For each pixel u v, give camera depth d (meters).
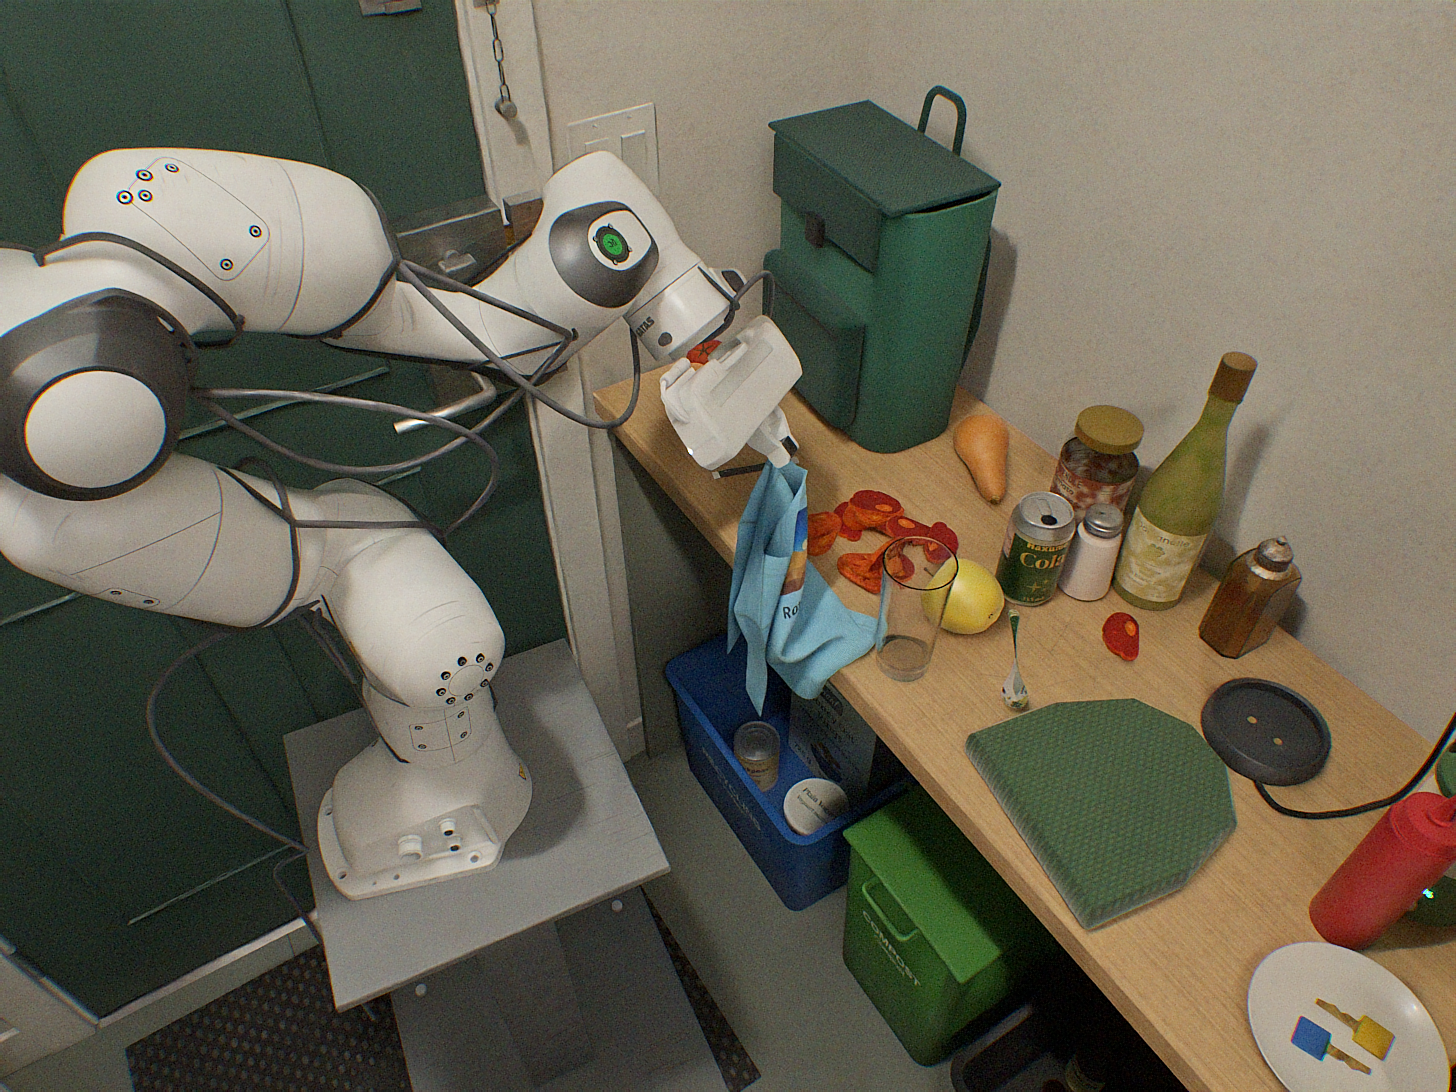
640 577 1.669
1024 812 0.900
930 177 1.100
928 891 1.396
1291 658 1.061
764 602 1.024
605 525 1.605
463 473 1.393
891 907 1.426
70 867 1.436
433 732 0.922
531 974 1.331
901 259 1.095
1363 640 1.028
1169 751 0.940
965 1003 1.412
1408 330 0.872
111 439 0.538
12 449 0.518
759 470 1.274
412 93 1.053
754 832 1.777
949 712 1.016
